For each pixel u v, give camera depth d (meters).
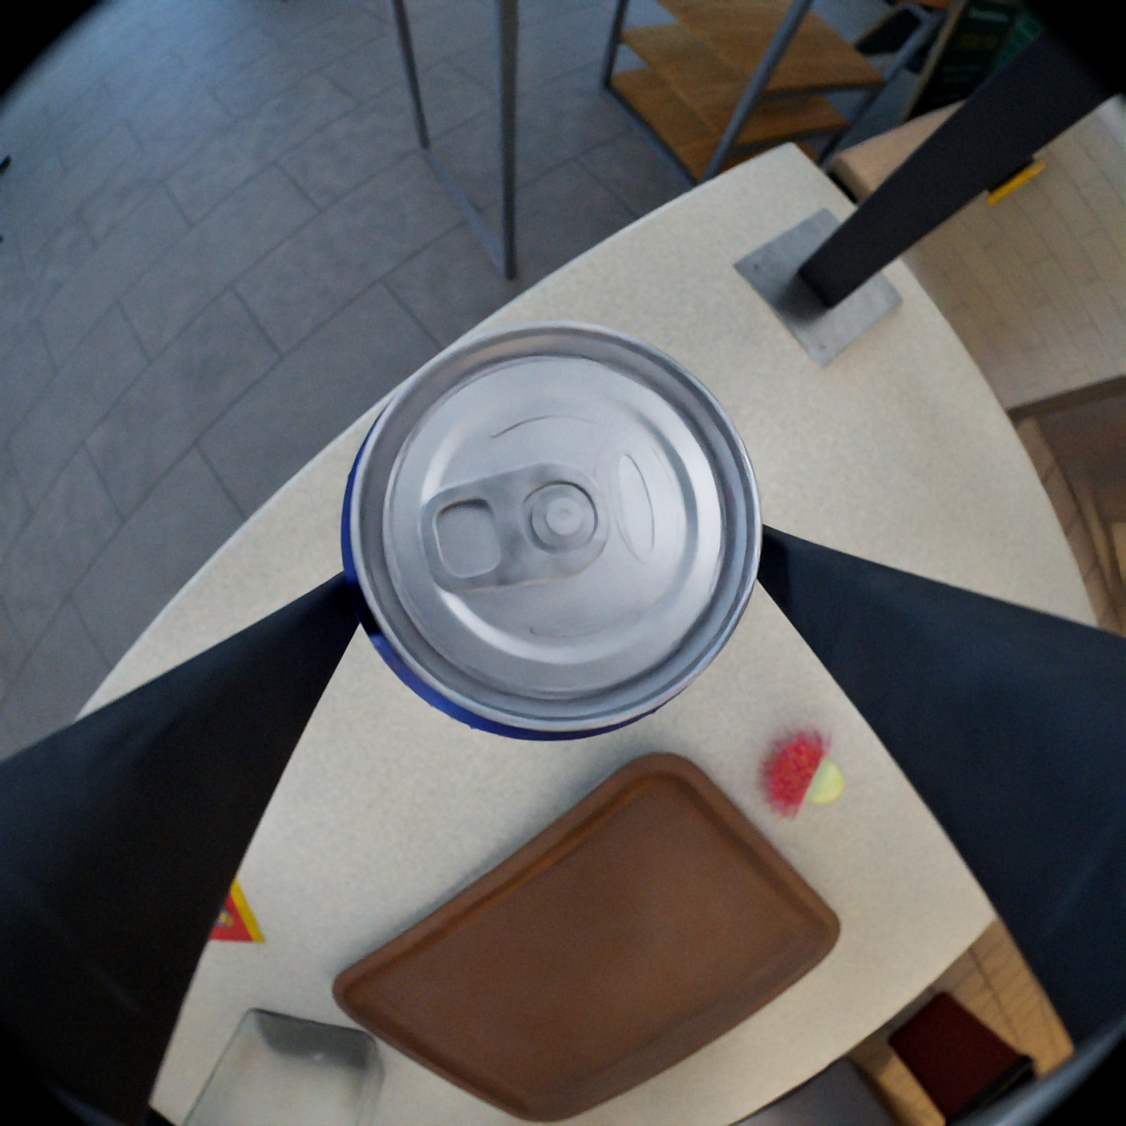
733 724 0.382
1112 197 0.572
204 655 0.059
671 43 1.034
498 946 0.369
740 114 0.914
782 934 0.385
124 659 0.351
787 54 0.831
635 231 0.374
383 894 0.366
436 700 0.084
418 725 0.367
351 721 0.364
